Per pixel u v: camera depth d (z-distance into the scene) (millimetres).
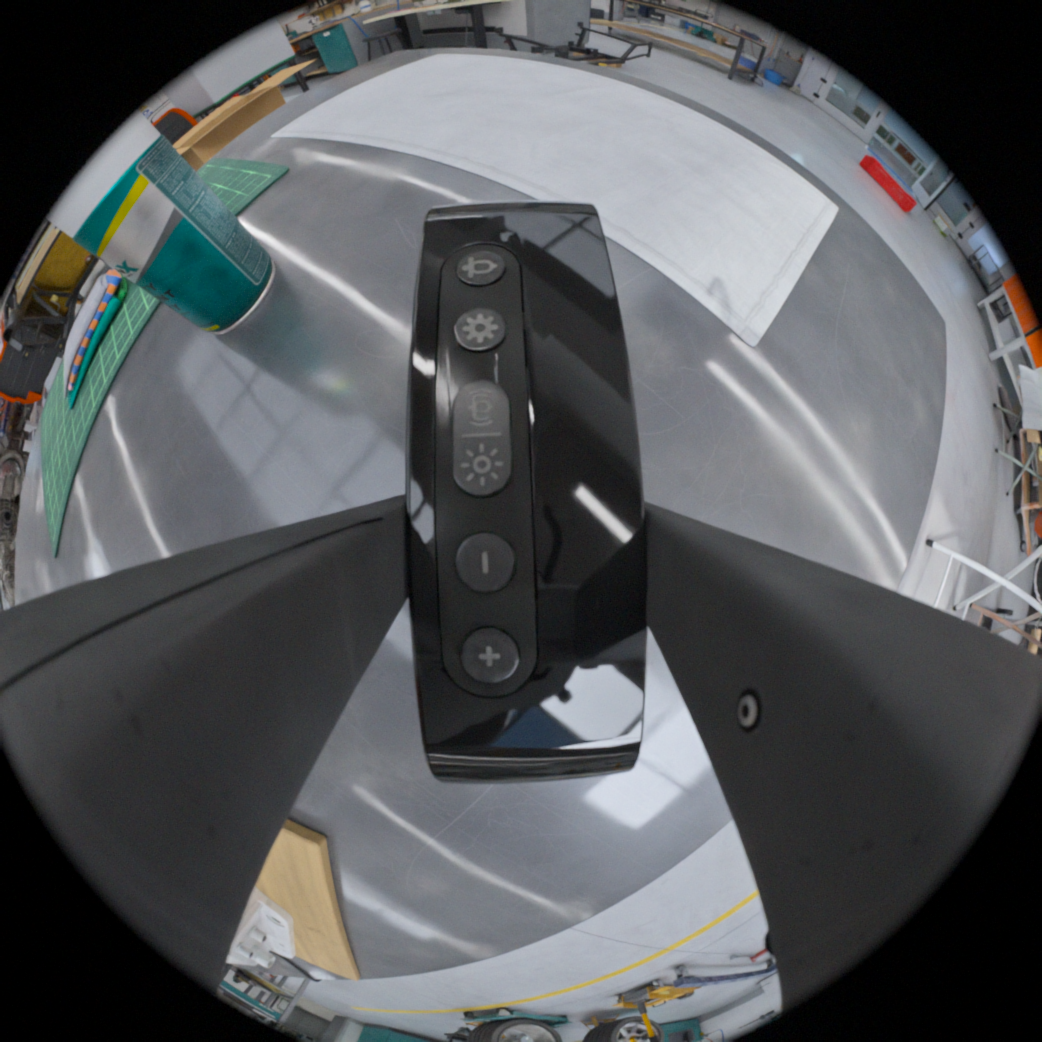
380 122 176
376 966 137
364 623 54
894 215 935
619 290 157
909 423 146
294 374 162
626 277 158
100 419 173
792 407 151
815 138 997
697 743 145
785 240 155
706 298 155
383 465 157
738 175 160
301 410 161
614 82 173
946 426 867
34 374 584
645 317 156
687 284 156
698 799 142
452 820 147
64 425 177
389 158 171
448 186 166
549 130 167
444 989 801
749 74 965
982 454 837
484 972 816
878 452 147
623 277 158
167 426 166
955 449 858
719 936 776
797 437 150
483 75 179
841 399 150
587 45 1128
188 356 168
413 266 163
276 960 135
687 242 157
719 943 767
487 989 798
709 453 152
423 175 168
